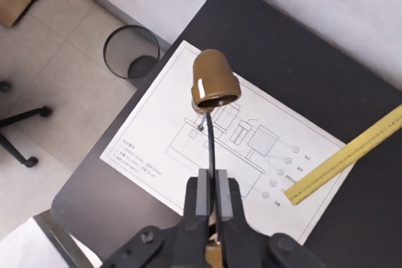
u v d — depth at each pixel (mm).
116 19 1184
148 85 393
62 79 1164
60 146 1136
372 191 370
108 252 371
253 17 398
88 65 1167
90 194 380
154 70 395
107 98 1151
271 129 381
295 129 380
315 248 365
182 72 393
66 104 1153
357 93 383
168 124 386
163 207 375
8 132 1148
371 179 371
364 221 366
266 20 397
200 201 100
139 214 375
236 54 394
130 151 384
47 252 369
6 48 1185
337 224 367
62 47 1179
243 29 397
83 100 1153
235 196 108
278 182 374
